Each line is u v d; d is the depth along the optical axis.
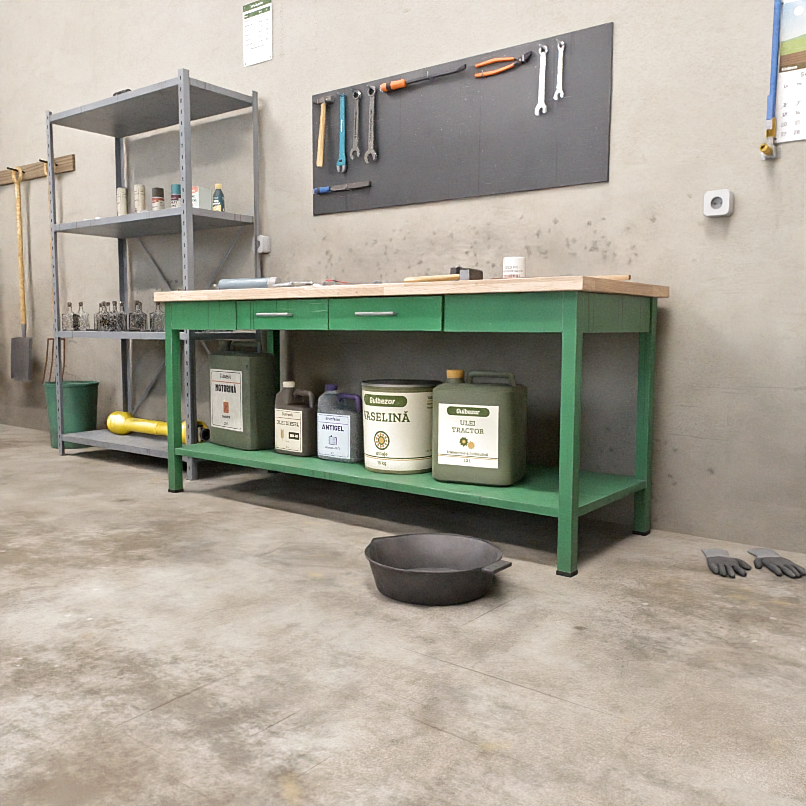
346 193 3.663
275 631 1.906
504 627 1.936
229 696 1.572
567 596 2.164
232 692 1.589
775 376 2.605
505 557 2.524
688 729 1.453
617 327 2.512
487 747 1.386
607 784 1.277
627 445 2.931
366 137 3.567
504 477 2.627
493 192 3.187
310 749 1.377
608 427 2.971
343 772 1.305
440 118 3.318
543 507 2.370
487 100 3.175
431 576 2.046
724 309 2.688
